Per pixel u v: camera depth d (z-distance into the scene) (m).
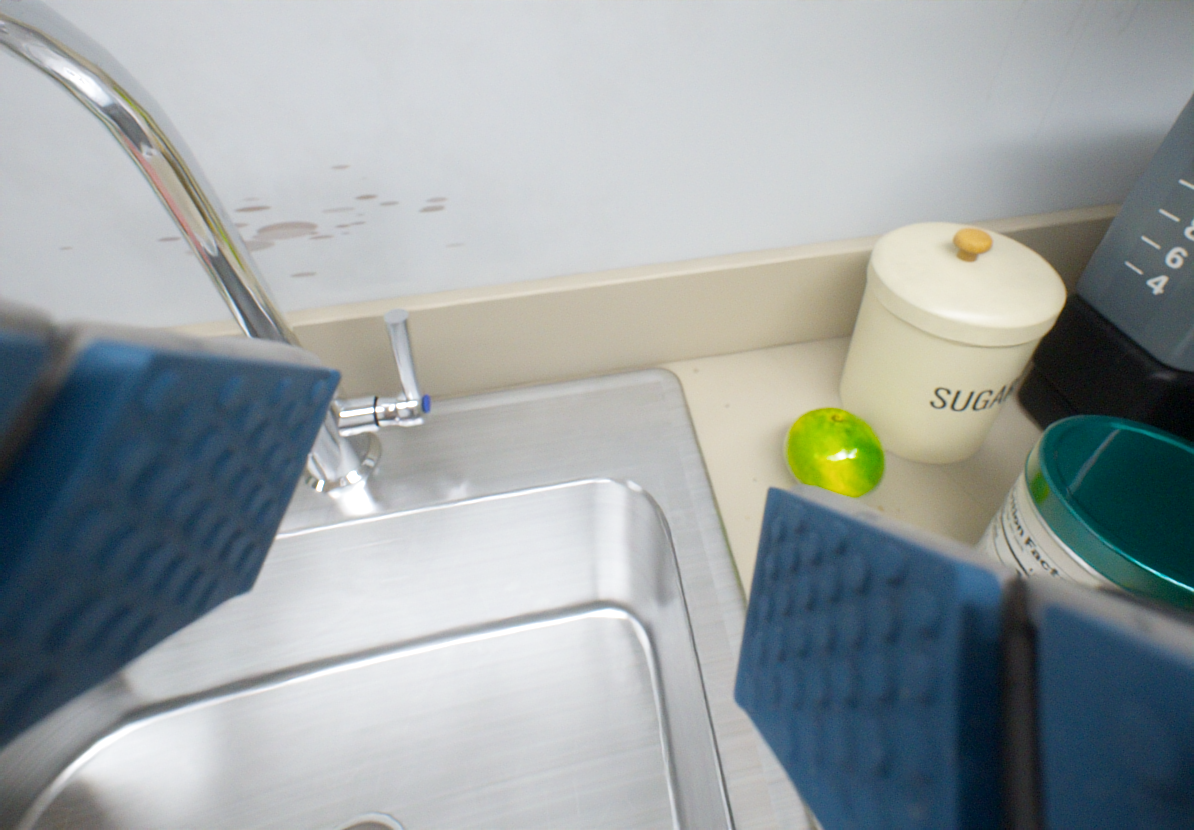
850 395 0.434
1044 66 0.407
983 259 0.361
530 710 0.445
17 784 0.426
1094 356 0.372
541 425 0.449
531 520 0.424
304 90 0.339
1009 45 0.393
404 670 0.472
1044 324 0.332
